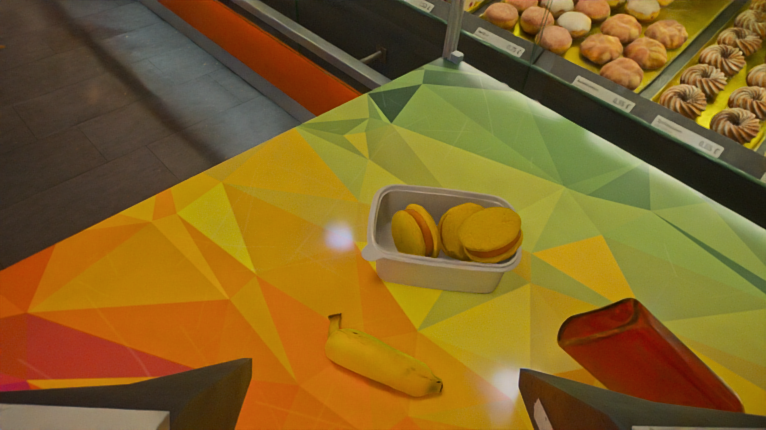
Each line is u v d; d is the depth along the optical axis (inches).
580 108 41.79
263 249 25.01
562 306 23.88
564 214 28.18
